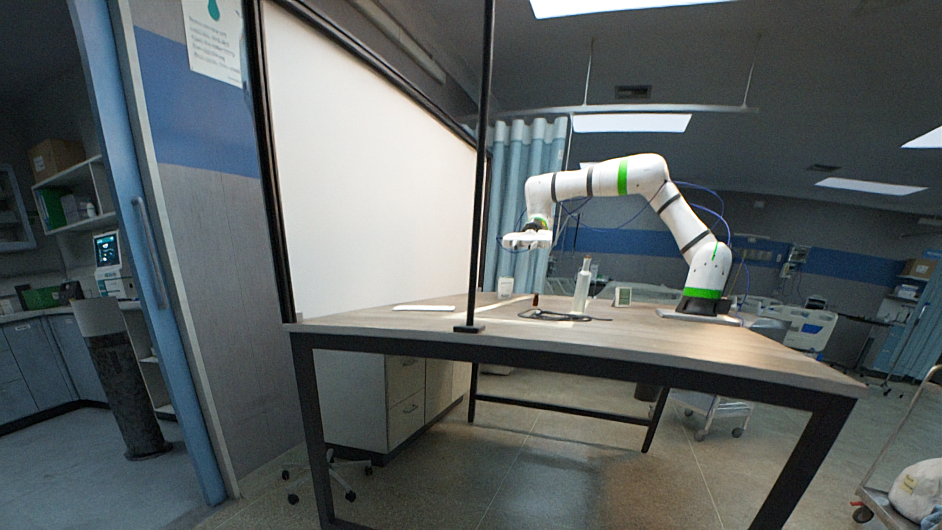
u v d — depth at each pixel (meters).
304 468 2.049
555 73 2.674
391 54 1.976
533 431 2.732
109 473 2.211
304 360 1.047
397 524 1.761
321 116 0.894
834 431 0.627
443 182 1.592
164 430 2.793
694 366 0.673
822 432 0.638
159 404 2.901
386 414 2.019
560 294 4.663
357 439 2.180
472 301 0.808
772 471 2.267
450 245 1.834
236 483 1.902
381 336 0.906
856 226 4.784
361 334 0.924
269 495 1.977
